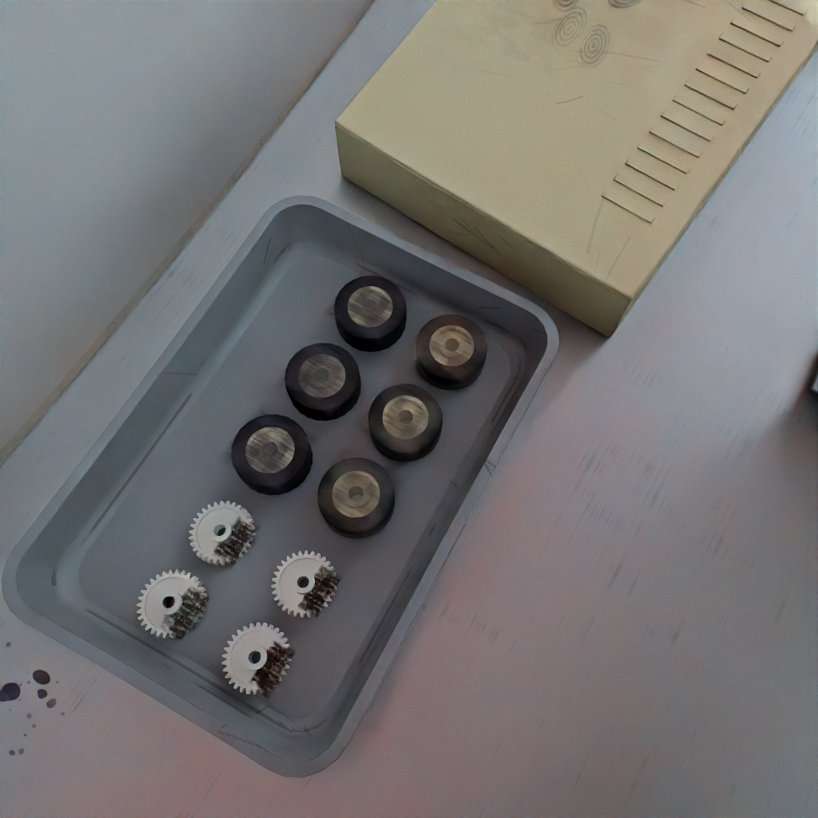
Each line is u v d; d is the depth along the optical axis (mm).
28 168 426
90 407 457
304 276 484
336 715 399
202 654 413
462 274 453
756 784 397
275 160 512
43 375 525
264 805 392
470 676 410
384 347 461
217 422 453
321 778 396
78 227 481
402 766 397
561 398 460
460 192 447
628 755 400
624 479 445
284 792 394
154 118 491
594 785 395
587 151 456
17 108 402
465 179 450
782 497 442
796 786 397
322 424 453
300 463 423
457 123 462
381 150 457
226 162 584
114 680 410
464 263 489
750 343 472
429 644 415
